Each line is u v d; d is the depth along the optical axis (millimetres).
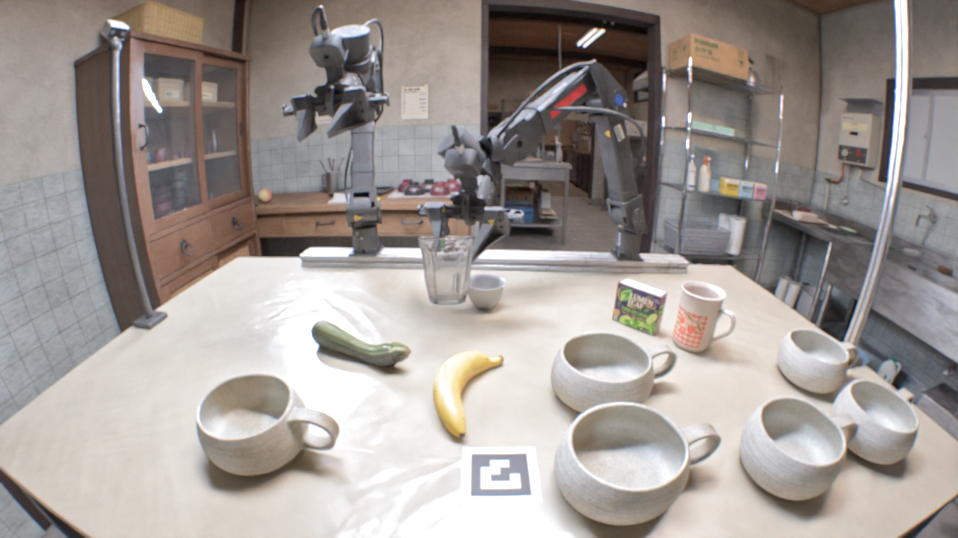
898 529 146
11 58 447
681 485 242
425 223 1814
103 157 850
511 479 317
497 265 848
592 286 768
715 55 1565
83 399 314
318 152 2150
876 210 1465
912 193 1156
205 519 225
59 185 764
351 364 495
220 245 1441
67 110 737
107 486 214
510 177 3762
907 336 1195
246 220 1653
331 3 1807
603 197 6259
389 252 872
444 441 367
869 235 1511
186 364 445
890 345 1323
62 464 210
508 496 298
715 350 512
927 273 1013
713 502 257
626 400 368
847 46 1428
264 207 1779
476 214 583
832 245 1486
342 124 466
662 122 2010
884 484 197
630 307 590
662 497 232
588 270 845
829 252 1536
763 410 318
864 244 1426
